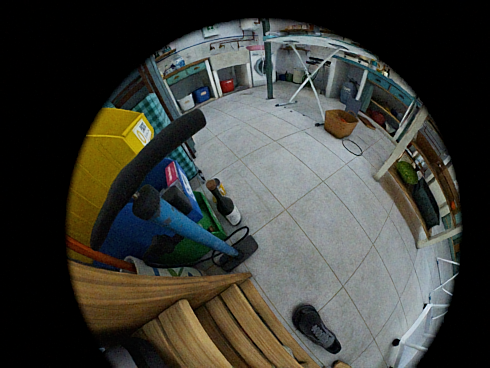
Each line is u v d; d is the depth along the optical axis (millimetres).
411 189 463
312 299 503
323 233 592
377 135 913
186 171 527
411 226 537
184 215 181
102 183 73
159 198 115
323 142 808
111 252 155
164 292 76
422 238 485
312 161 740
